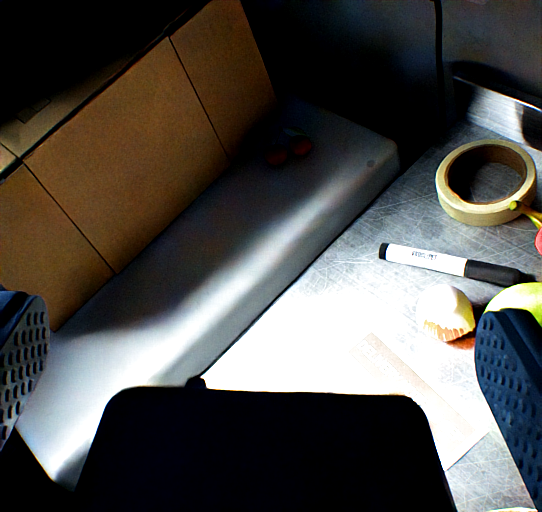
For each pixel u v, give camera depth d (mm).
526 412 135
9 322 147
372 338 645
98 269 770
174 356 710
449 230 689
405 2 740
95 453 59
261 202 795
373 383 618
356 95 961
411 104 875
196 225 807
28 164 648
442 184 695
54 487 1663
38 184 666
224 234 784
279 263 745
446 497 56
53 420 709
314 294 697
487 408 574
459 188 716
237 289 733
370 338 646
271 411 64
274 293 762
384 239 709
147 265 795
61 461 678
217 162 823
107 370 725
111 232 758
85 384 723
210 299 736
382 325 651
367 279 687
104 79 673
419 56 791
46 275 724
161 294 762
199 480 56
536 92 689
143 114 714
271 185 806
